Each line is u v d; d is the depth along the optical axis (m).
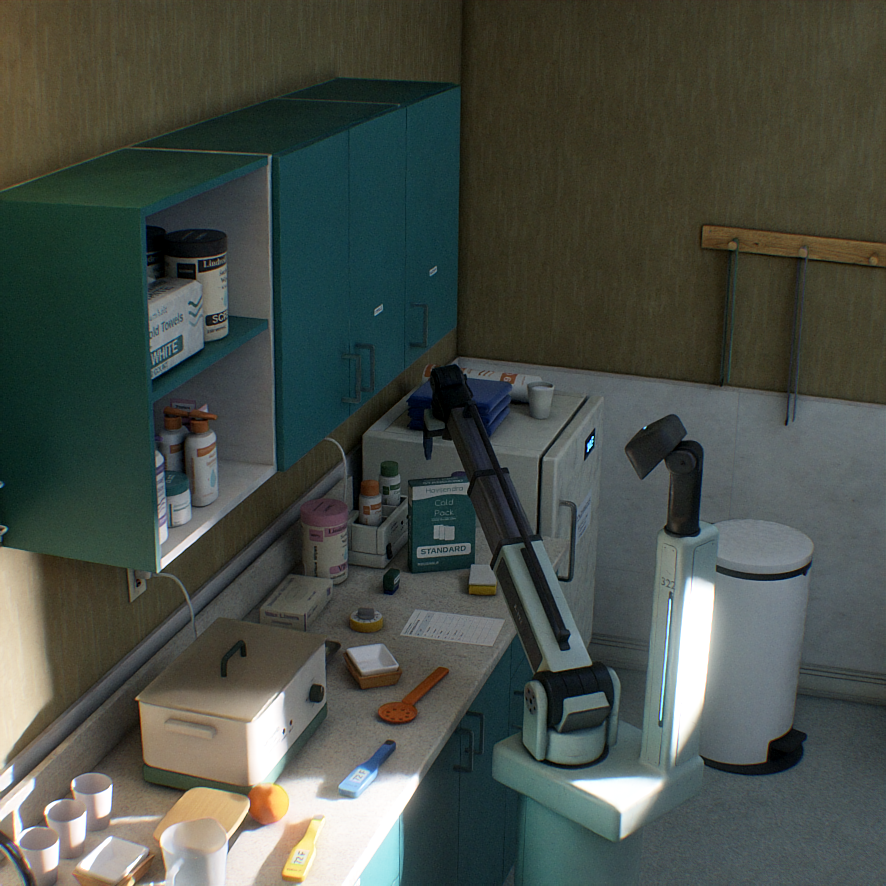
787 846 4.437
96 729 3.102
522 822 3.323
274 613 3.695
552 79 4.872
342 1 3.951
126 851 2.782
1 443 2.702
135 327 2.542
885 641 5.139
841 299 4.822
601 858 3.261
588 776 3.175
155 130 3.120
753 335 4.949
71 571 3.027
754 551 4.653
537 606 3.289
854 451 4.961
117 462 2.639
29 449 2.688
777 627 4.669
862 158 4.657
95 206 2.491
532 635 3.266
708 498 5.168
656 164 4.862
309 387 3.198
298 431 3.172
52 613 2.974
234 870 2.800
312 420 3.236
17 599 2.845
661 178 4.872
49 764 2.933
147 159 2.878
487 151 5.015
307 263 3.106
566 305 5.107
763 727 4.787
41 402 2.647
